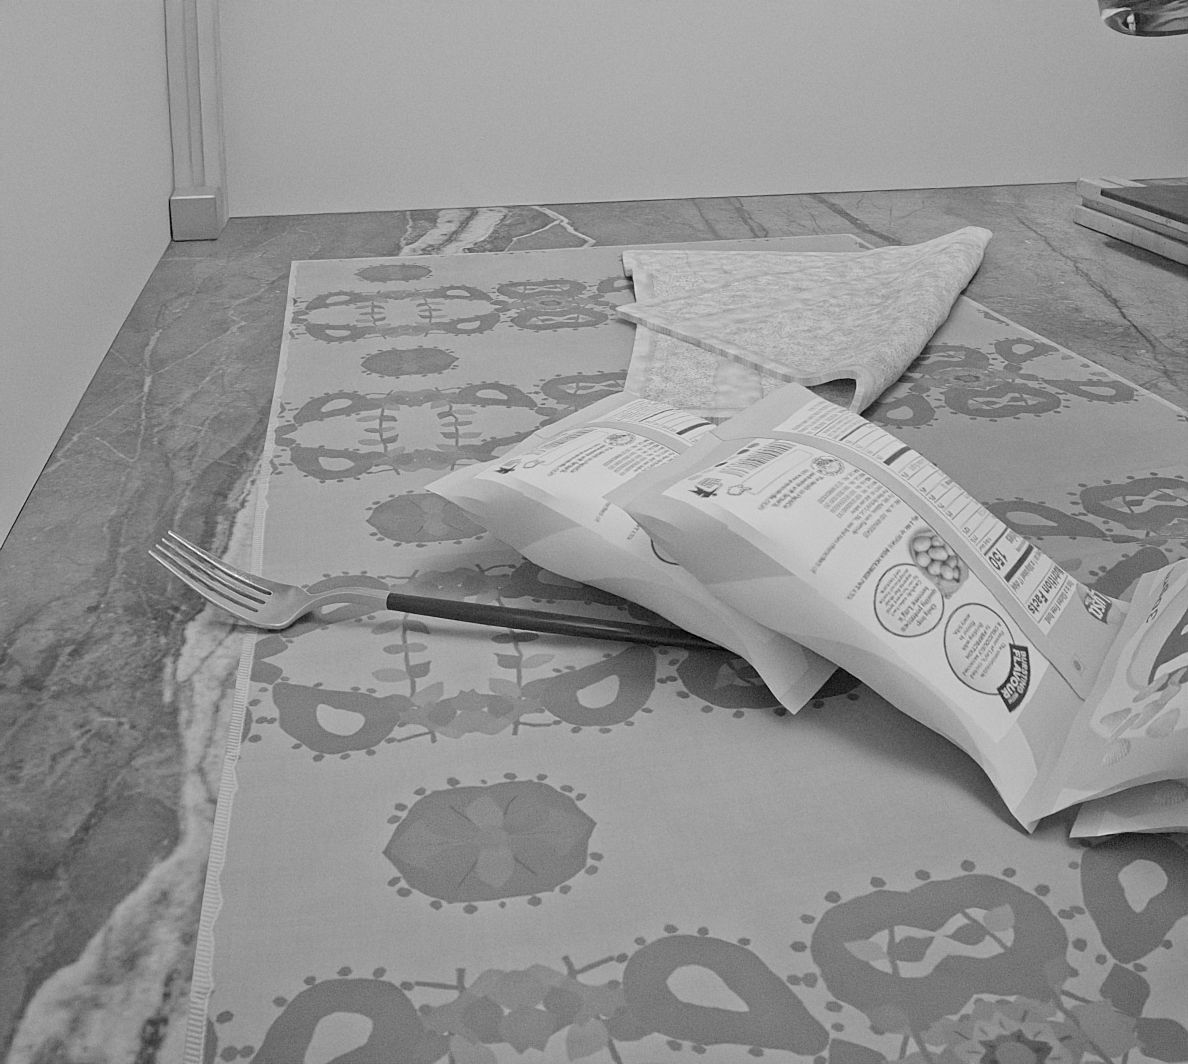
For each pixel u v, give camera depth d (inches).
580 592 16.11
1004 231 37.99
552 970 9.53
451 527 17.95
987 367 25.15
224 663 14.15
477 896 10.42
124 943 9.52
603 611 15.63
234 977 9.23
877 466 14.58
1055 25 44.89
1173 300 30.13
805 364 24.44
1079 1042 8.51
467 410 22.71
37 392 19.47
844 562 13.01
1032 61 44.95
